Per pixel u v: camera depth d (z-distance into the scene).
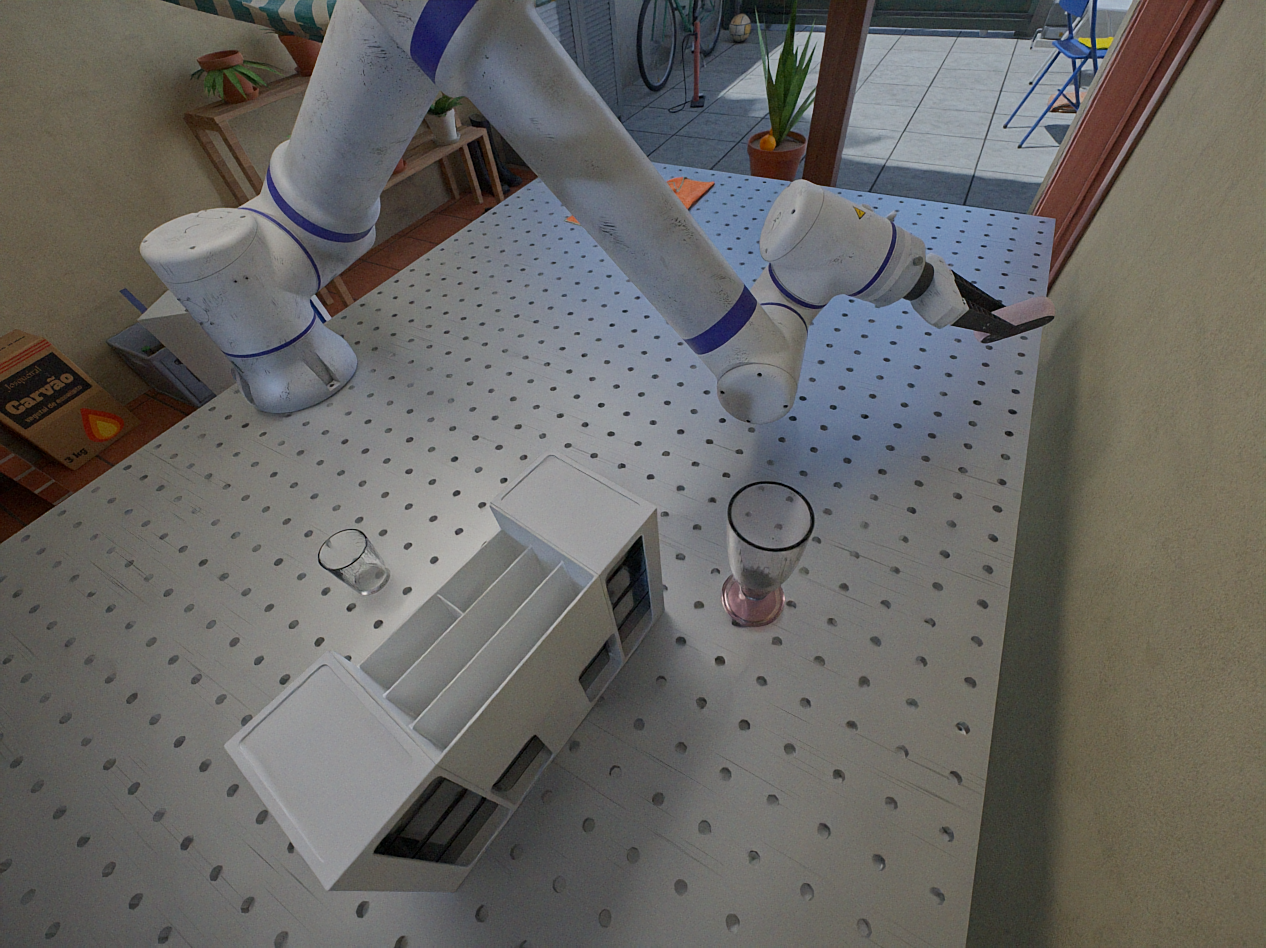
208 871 0.504
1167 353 0.725
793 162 2.830
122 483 0.844
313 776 0.352
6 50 1.663
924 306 0.700
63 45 1.760
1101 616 0.650
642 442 0.823
